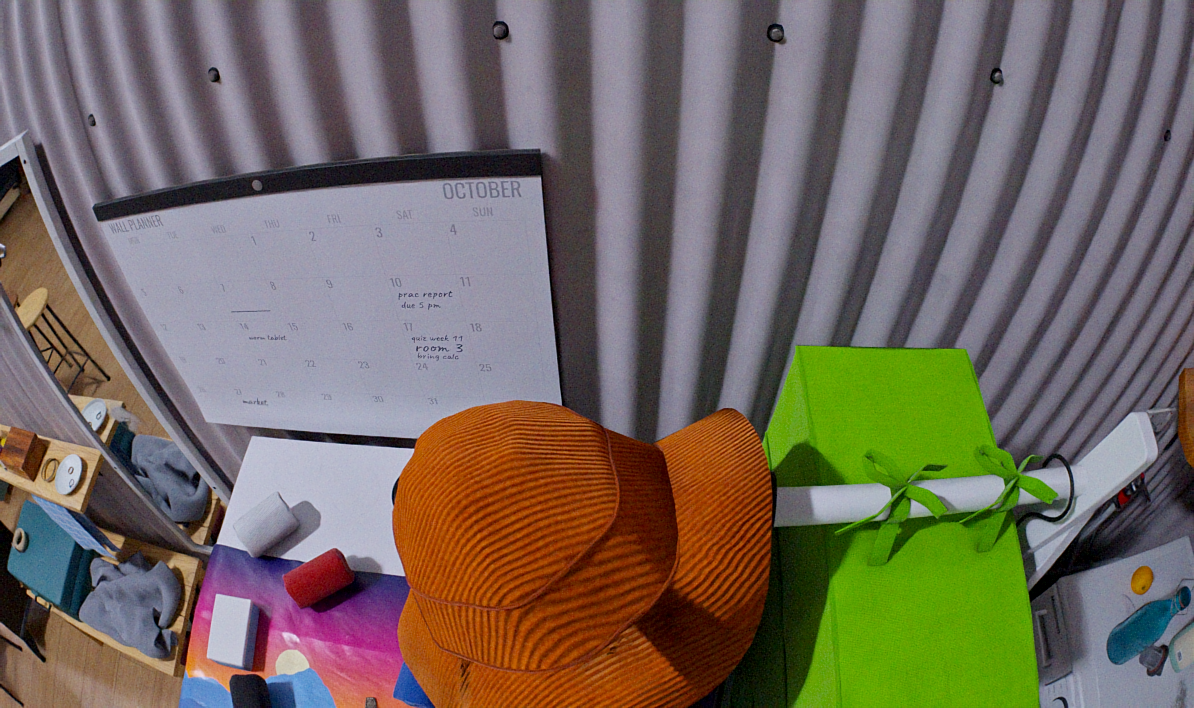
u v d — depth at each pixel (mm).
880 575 392
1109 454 342
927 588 383
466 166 549
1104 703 734
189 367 774
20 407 941
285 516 721
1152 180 515
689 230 625
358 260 633
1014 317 701
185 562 1353
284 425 852
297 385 793
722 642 340
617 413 839
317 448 848
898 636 364
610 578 322
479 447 320
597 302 708
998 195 553
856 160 552
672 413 841
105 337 710
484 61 493
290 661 627
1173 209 536
